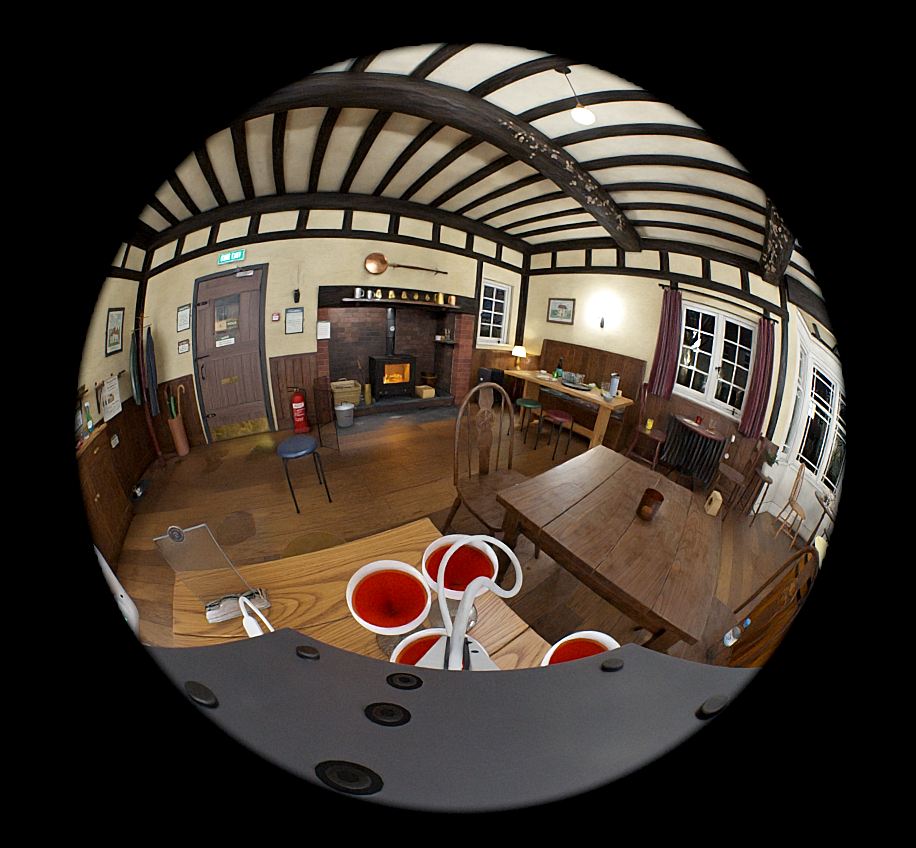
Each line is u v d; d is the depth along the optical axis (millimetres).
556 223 2380
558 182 1204
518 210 2238
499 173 1457
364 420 3007
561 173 1056
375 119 555
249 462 1780
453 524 1516
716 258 1101
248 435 2254
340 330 3153
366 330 3383
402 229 2381
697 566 348
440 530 1455
